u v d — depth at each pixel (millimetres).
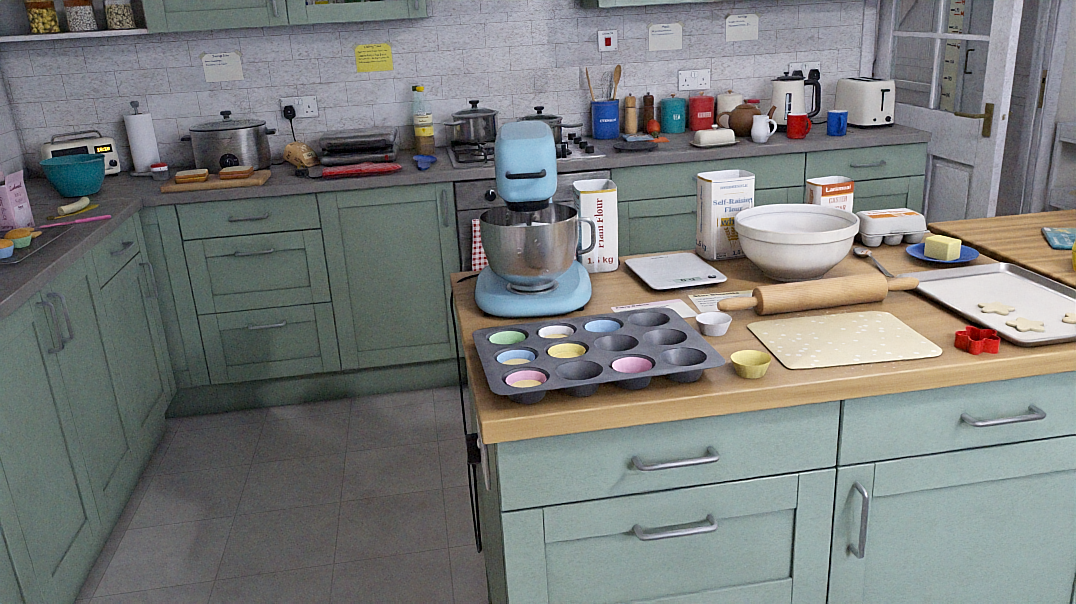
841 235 1749
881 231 2024
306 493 2834
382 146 3327
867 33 3877
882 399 1431
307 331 3332
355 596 2326
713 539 1479
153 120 3522
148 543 2611
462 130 3500
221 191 3082
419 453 3047
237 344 3304
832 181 2081
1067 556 1624
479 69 3663
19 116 3437
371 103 3638
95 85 3444
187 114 3535
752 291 1795
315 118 3621
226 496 2842
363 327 3363
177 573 2463
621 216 3376
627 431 1373
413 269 3318
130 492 2874
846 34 3870
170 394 3206
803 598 1545
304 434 3228
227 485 2908
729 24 3770
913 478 1496
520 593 1442
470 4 3571
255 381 3425
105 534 2628
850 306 1685
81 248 2453
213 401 3424
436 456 3021
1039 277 1741
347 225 3222
